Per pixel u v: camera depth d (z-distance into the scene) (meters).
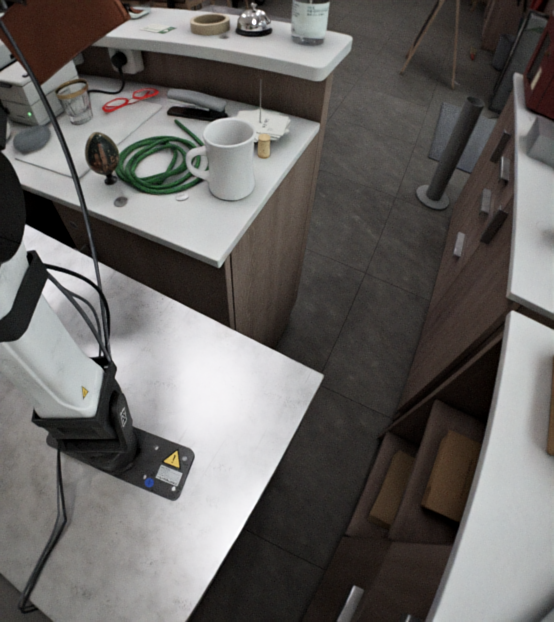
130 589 0.386
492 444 0.473
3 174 0.180
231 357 0.538
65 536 0.417
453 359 0.895
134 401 0.509
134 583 0.390
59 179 0.734
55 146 0.793
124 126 0.813
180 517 0.431
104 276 0.619
